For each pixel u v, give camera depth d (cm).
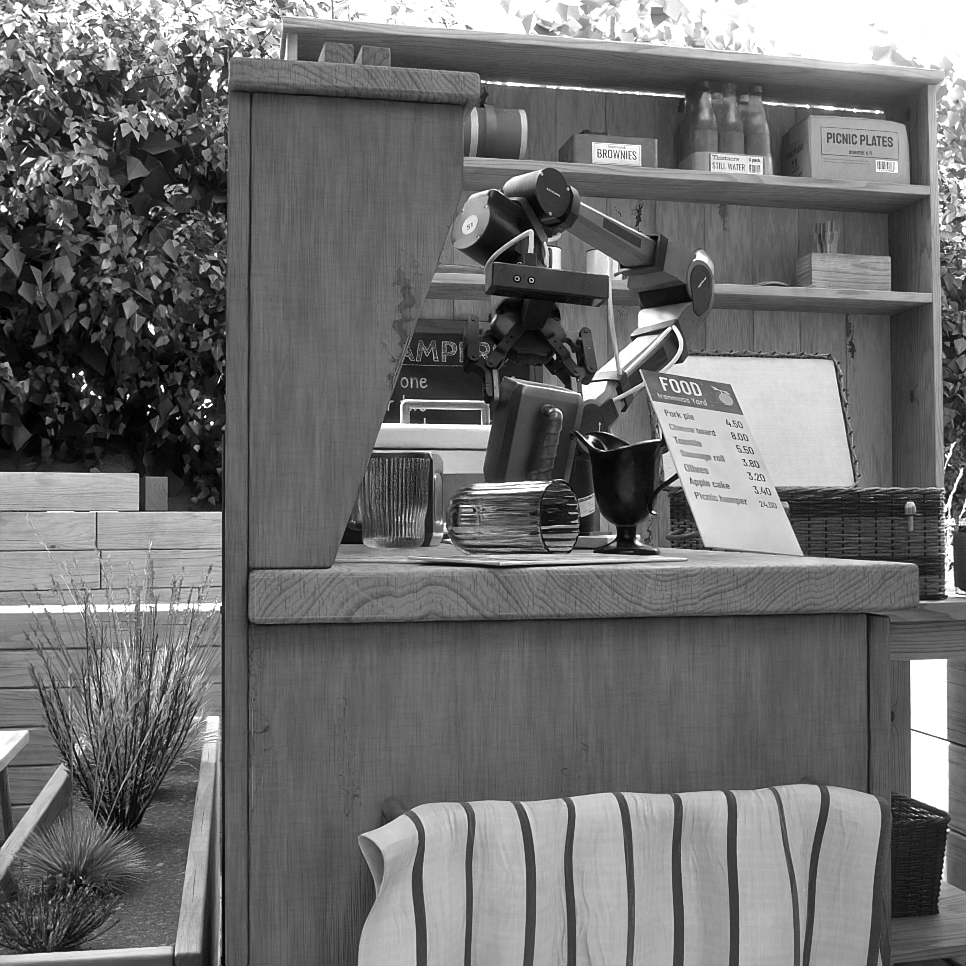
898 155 278.6
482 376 126.9
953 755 288.4
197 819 192.3
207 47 718.5
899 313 292.5
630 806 78.9
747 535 100.6
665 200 285.0
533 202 134.6
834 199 283.6
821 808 81.1
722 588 85.1
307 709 80.7
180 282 540.6
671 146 286.6
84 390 566.7
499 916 75.3
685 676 86.0
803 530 222.7
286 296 81.2
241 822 79.6
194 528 540.3
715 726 86.3
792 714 87.5
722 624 86.6
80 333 579.8
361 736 81.3
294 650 80.6
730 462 106.2
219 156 584.7
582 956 77.5
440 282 255.6
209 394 578.8
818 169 274.9
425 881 74.7
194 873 162.6
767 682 87.2
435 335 273.0
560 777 83.9
